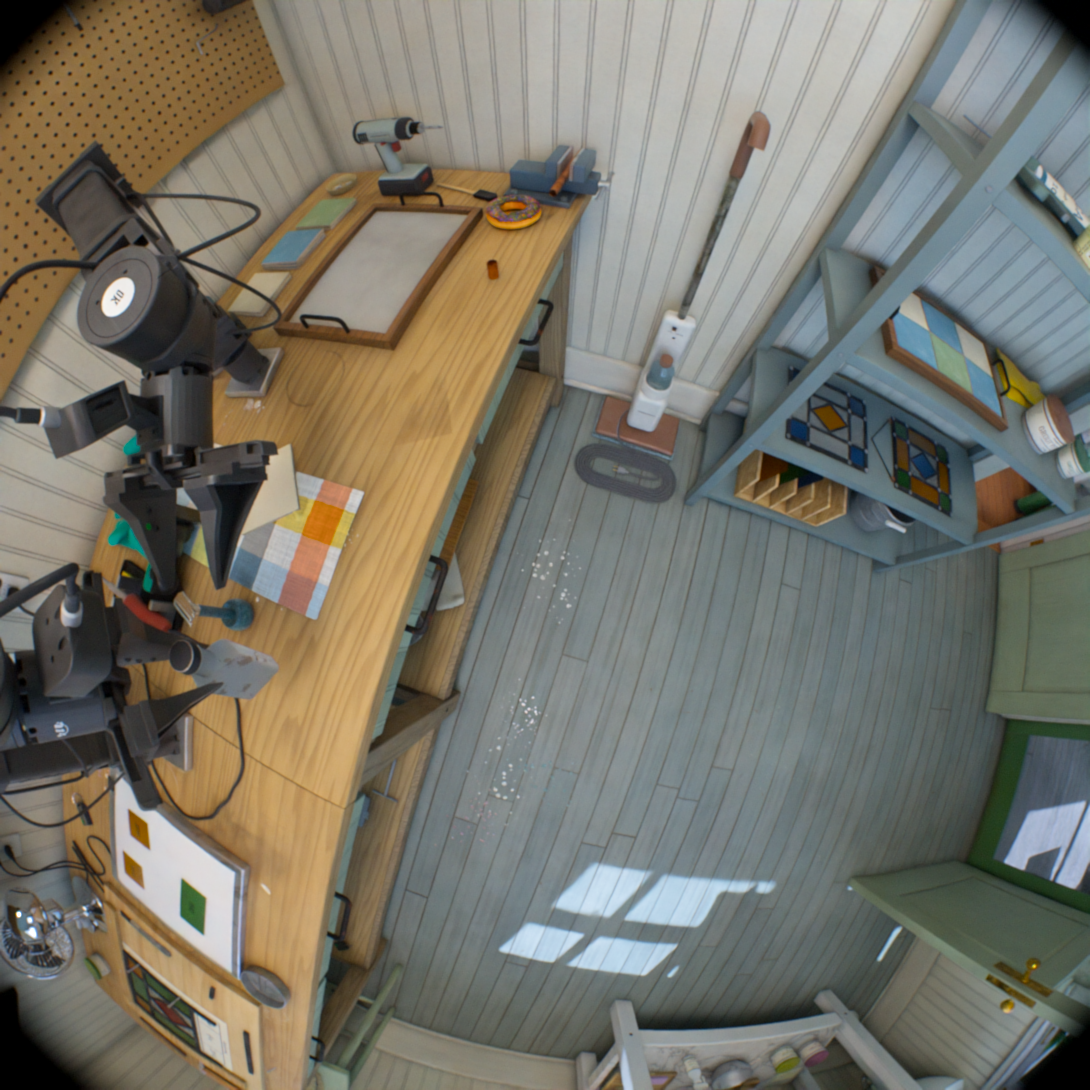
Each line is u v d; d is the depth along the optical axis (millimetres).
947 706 1223
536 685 1272
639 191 699
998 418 499
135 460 184
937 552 1016
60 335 310
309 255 627
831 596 1341
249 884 374
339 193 677
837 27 206
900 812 1122
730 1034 733
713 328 1040
